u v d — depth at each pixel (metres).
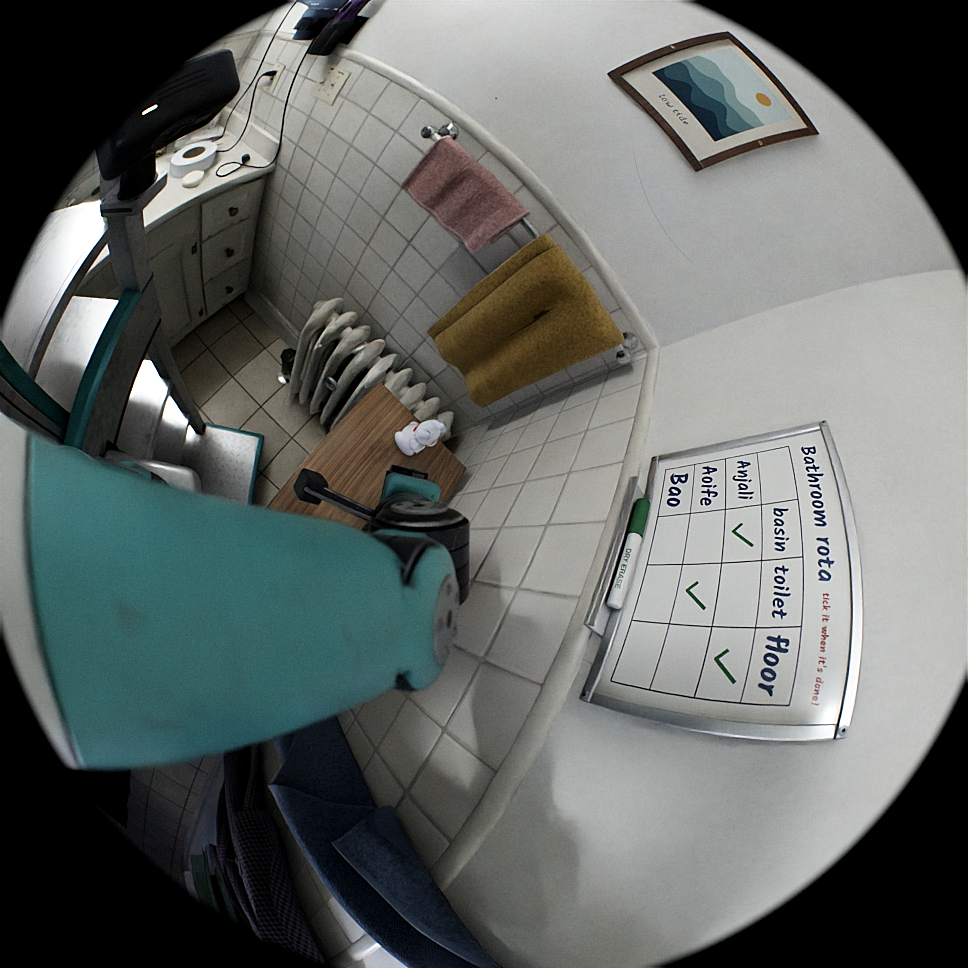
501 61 0.209
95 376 0.144
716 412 0.365
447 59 0.214
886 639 0.074
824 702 0.090
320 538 0.084
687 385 0.448
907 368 0.120
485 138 0.369
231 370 1.048
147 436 0.426
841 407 0.205
